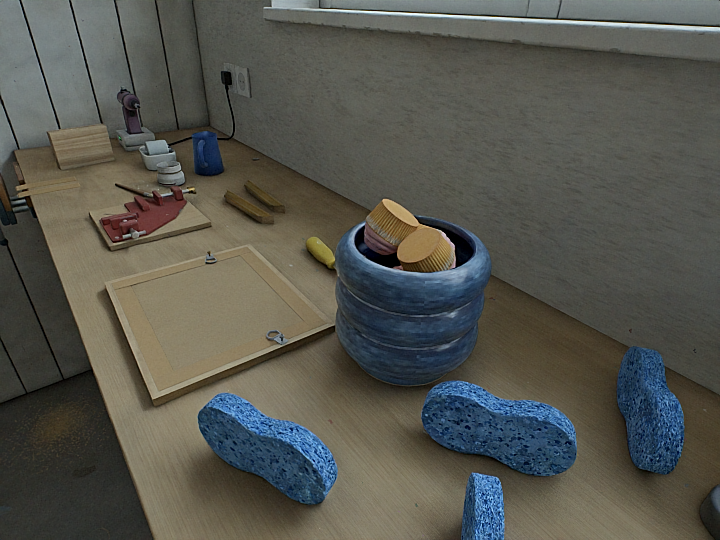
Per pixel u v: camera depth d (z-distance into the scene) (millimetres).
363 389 553
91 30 1357
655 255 578
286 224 958
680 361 592
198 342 601
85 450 1490
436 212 873
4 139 1337
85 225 926
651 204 565
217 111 1602
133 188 1093
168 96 1564
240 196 1088
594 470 464
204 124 1679
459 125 767
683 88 504
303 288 745
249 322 641
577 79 591
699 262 541
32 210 1197
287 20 1037
